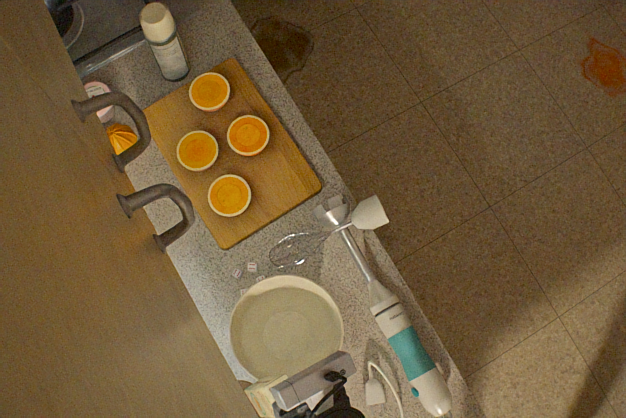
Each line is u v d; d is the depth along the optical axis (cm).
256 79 136.5
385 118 231.0
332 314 120.0
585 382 208.9
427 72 235.3
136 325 32.6
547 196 224.3
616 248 219.9
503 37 239.0
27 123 31.6
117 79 136.6
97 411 19.0
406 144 228.7
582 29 240.4
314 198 130.4
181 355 41.4
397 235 221.0
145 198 53.9
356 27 239.6
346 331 124.2
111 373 23.0
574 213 222.9
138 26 136.0
